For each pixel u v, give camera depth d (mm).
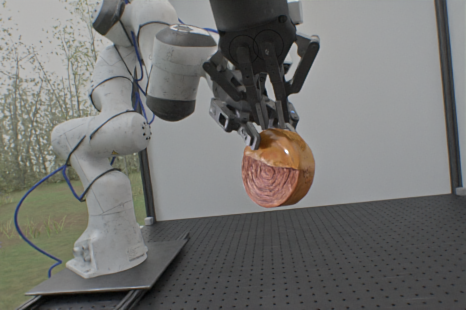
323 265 670
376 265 639
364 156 1202
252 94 337
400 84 1172
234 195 1265
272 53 296
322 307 507
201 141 1266
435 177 1178
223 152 1259
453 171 1143
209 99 1253
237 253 808
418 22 1152
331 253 731
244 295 579
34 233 4551
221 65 331
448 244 698
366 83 1185
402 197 1195
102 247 703
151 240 1021
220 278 666
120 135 694
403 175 1190
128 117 707
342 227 919
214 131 1258
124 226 729
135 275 672
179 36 501
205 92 1253
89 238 712
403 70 1168
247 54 302
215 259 783
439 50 1144
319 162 1221
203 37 519
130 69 841
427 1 1145
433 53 1153
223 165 1262
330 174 1219
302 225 991
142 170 1269
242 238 930
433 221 871
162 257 769
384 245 740
